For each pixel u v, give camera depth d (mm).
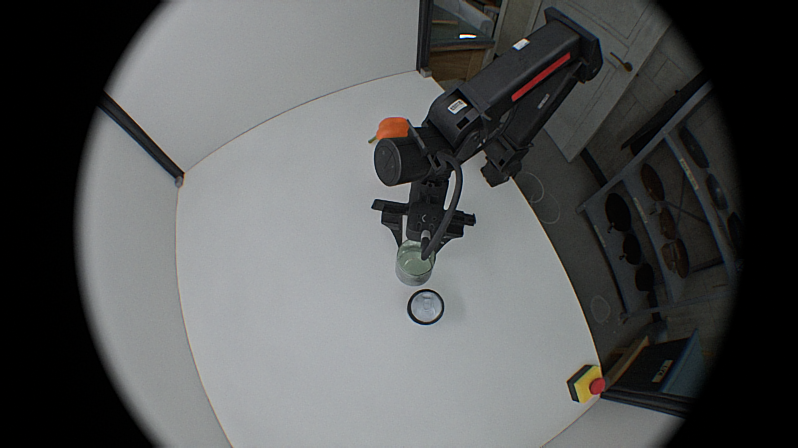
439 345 431
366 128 610
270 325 429
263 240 495
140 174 338
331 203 530
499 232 515
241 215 515
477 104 256
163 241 420
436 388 399
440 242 425
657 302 1096
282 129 614
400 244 441
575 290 1260
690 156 529
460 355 424
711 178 466
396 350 426
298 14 372
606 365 1057
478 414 375
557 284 474
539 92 323
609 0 514
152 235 372
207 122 491
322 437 344
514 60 232
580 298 1241
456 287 472
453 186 551
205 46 292
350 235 505
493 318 450
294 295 456
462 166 572
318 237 501
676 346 530
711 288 574
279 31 391
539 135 1689
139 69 199
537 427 351
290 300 452
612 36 661
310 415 363
